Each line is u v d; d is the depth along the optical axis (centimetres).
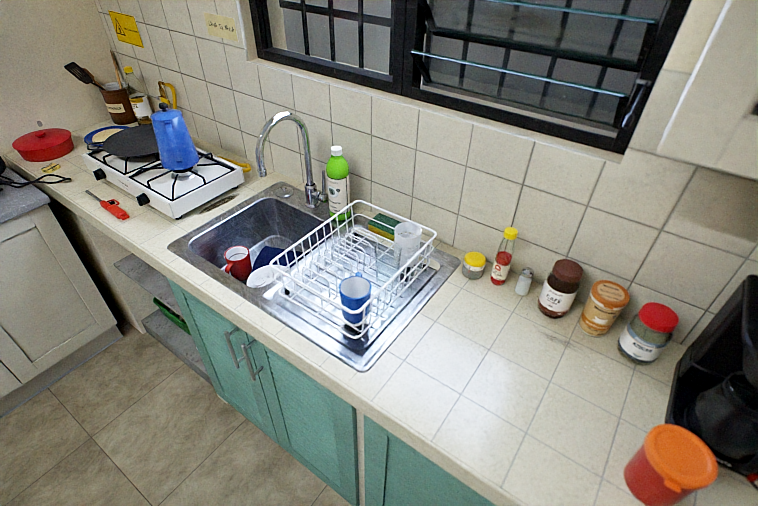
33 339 174.3
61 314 179.9
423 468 98.9
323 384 100.5
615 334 106.4
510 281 120.6
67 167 167.4
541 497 77.3
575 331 107.0
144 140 161.7
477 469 80.9
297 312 111.3
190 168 147.9
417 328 107.2
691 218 88.3
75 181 159.4
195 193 140.7
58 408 185.4
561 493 77.8
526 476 80.0
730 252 87.5
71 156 174.4
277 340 103.8
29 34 167.2
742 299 77.2
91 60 188.1
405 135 120.7
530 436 86.0
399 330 106.1
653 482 72.2
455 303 113.9
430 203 128.8
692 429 83.4
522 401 92.0
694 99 54.4
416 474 103.1
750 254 85.5
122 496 158.8
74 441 174.4
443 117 110.5
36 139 171.2
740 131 53.4
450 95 121.6
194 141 186.0
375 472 117.0
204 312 133.5
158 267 128.9
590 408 90.9
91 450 171.7
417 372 97.3
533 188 106.2
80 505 156.2
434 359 100.1
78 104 190.6
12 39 163.6
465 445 84.5
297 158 155.0
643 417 89.4
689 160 58.3
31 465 166.8
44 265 166.7
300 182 160.6
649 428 87.5
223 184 148.8
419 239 116.4
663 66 78.0
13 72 167.8
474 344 103.5
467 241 127.9
